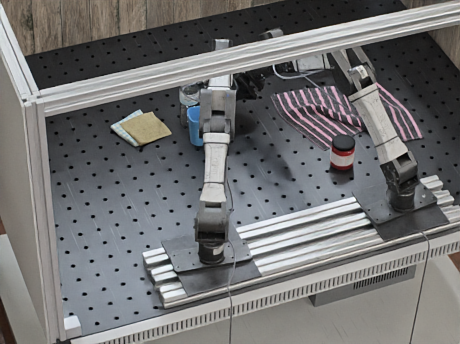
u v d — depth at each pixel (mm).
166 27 3966
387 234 3249
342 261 3239
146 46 3890
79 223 3316
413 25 2794
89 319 3072
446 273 4138
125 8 3873
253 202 3392
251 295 3150
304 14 4038
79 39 3882
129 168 3478
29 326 3924
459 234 3325
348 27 2746
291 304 4024
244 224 3330
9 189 3005
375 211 3297
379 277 4042
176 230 3307
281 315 3989
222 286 3104
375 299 4047
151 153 3526
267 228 3263
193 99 3302
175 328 3098
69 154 3514
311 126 3623
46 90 2555
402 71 3833
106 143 3552
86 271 3190
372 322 3975
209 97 3207
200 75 2644
